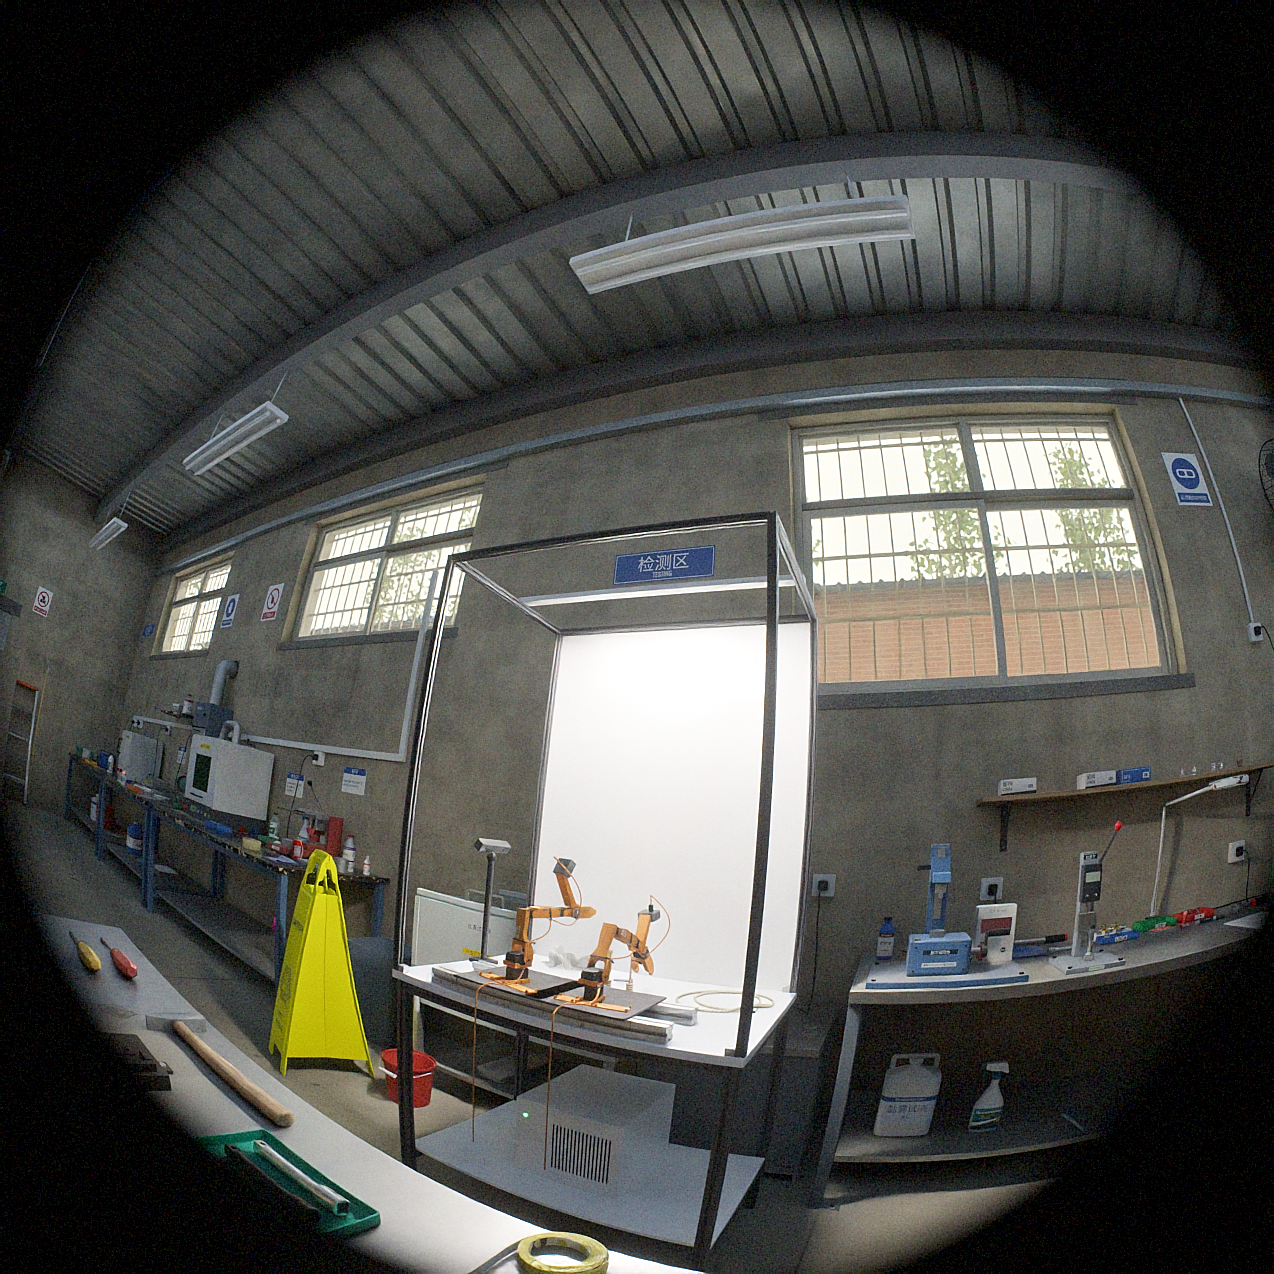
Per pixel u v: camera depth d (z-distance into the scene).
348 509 4.100
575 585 3.038
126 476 4.354
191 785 3.202
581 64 1.532
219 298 2.587
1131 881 1.630
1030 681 2.188
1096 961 1.146
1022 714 2.048
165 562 5.793
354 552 4.086
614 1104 1.183
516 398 3.582
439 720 3.104
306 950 1.774
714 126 1.824
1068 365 2.359
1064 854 1.801
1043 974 1.203
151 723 4.743
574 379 3.433
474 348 3.347
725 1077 0.904
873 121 1.645
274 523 4.482
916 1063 1.419
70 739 4.464
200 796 3.084
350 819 3.150
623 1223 0.860
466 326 3.118
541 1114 1.120
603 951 1.168
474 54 1.445
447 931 1.983
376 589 3.814
